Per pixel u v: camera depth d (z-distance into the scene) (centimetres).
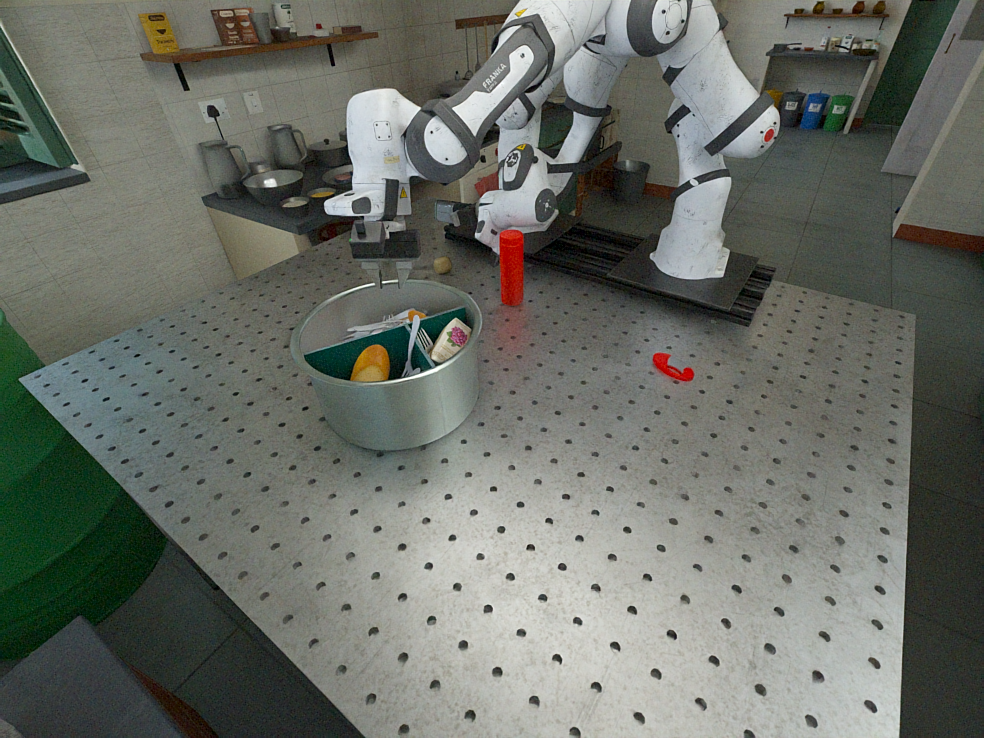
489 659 54.9
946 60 396.0
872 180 442.6
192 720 110.7
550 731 49.5
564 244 134.4
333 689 52.9
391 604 60.1
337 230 259.3
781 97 621.1
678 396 88.8
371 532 68.1
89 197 165.0
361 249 64.8
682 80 86.8
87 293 173.3
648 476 74.7
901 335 102.2
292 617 60.0
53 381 96.4
